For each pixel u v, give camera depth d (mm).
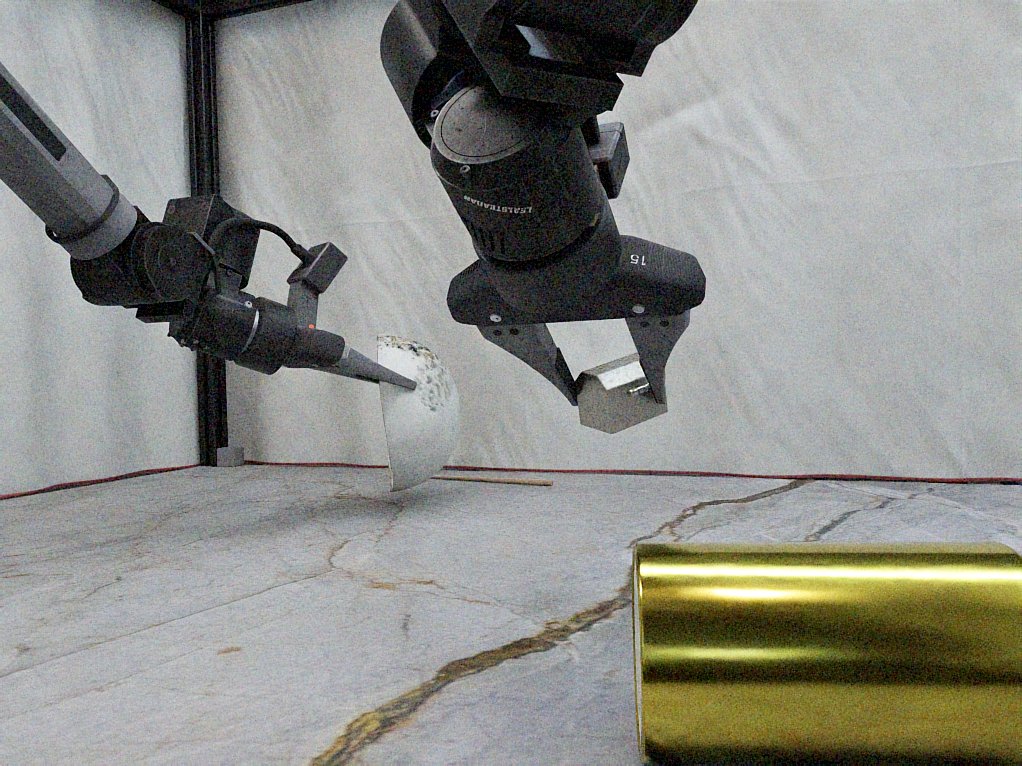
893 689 259
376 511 831
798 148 987
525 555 625
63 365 1076
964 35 922
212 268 689
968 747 261
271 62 1254
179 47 1247
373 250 1193
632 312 397
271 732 330
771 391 993
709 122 1014
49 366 1054
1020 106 898
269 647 431
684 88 1028
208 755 312
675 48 1032
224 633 456
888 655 260
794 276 991
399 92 364
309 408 1245
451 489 966
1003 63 905
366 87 1194
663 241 1052
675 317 404
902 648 260
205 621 479
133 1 1183
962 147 928
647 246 387
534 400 1102
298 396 1249
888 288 950
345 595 527
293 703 358
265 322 704
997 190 917
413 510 832
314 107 1223
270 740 323
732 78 1001
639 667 299
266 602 515
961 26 922
